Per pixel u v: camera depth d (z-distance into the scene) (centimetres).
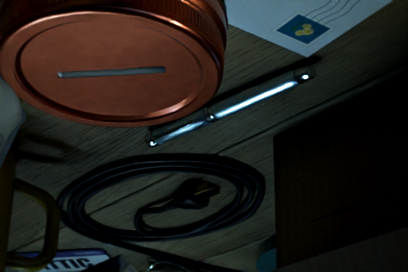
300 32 49.4
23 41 26.0
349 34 49.9
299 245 55.6
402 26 49.2
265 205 72.3
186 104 29.3
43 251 62.6
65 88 28.7
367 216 52.0
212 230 76.2
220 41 27.2
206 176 67.3
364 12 47.6
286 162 59.1
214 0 27.0
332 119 57.0
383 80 54.3
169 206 70.0
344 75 53.8
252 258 83.9
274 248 77.4
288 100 56.7
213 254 83.0
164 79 28.1
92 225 75.5
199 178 67.7
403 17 48.4
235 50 51.5
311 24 48.6
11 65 27.2
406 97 52.7
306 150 57.9
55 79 28.2
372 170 52.8
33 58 27.1
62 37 26.0
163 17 25.0
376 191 52.0
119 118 30.3
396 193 50.8
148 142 59.8
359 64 52.7
